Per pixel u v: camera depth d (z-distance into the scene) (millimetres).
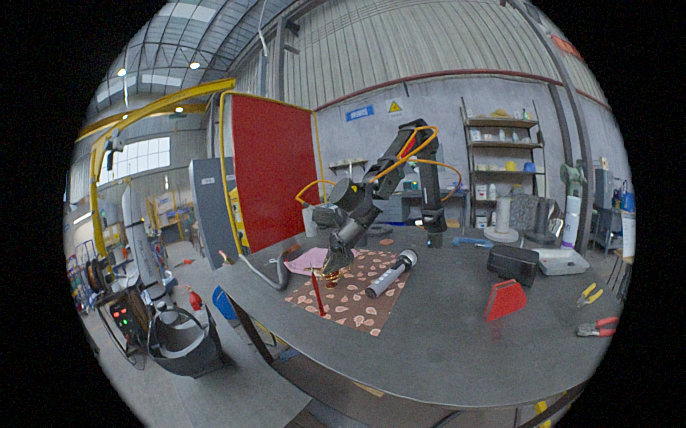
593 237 691
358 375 189
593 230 818
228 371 296
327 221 371
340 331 284
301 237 937
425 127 344
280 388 279
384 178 368
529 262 238
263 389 267
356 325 293
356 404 475
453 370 159
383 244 687
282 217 1212
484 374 130
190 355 210
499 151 1846
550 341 100
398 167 387
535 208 881
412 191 2495
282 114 1128
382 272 476
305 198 1417
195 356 220
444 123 2191
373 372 191
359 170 3212
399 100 2425
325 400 501
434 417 332
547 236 388
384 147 2836
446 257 496
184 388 171
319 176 3744
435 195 509
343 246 384
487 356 156
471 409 181
